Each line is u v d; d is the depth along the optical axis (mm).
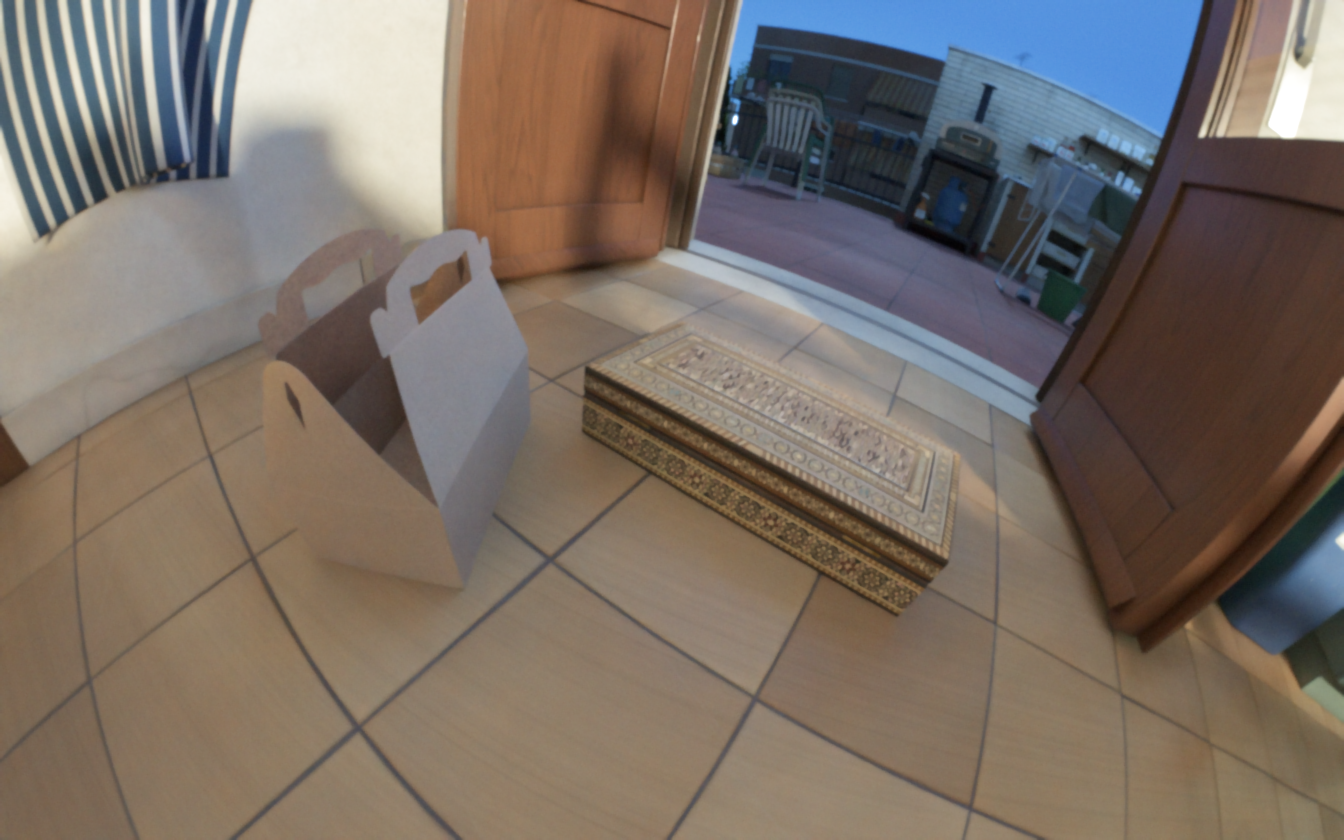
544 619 315
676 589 358
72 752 96
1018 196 3021
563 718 260
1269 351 220
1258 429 224
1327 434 150
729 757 258
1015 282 3087
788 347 774
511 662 283
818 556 386
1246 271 250
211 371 447
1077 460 554
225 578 258
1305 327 170
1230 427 270
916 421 659
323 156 475
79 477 250
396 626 280
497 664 279
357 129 496
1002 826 219
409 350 239
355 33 391
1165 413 384
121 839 84
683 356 474
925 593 393
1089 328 594
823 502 356
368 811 180
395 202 631
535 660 288
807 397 455
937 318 1214
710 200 2166
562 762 238
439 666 267
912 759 264
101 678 147
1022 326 1567
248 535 293
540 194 727
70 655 140
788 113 2967
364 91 465
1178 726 270
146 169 200
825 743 272
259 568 277
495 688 265
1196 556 275
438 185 685
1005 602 396
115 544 226
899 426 454
